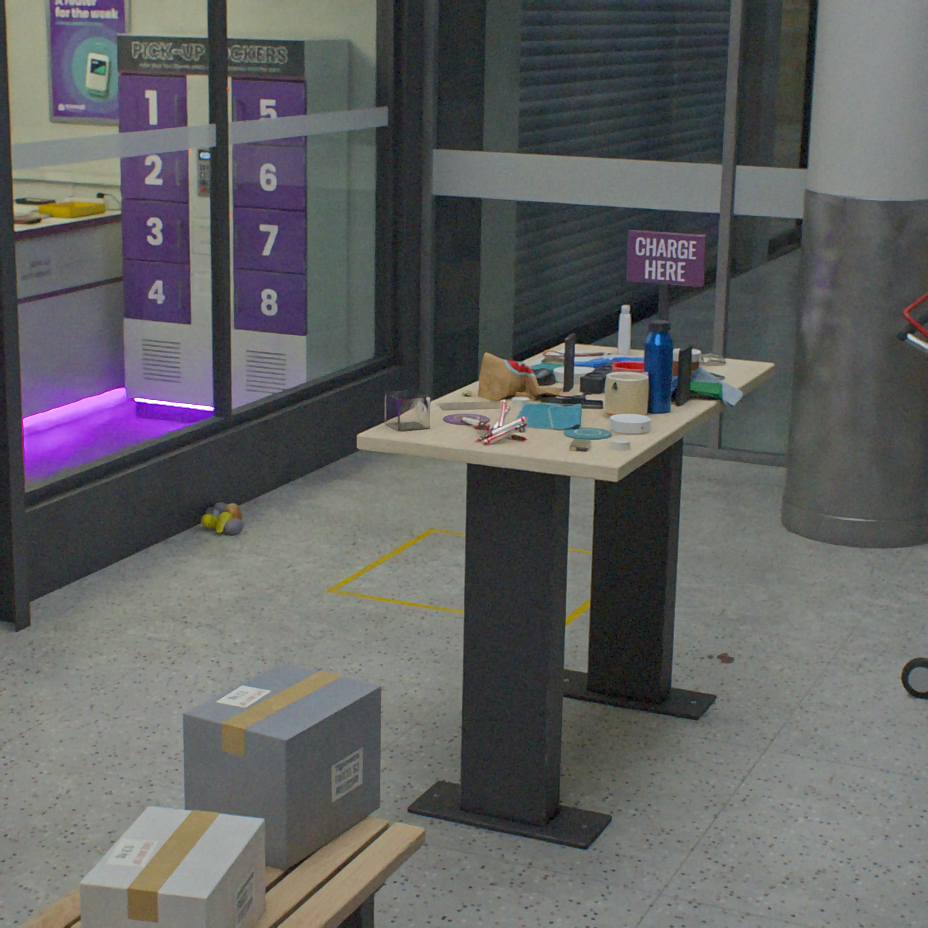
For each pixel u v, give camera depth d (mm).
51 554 5975
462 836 4312
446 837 4305
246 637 5619
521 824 4346
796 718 5064
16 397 5485
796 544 6698
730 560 6490
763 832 4363
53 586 6006
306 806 3169
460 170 8587
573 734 4924
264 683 3333
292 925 2959
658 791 4578
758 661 5498
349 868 3156
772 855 4246
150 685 5214
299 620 5781
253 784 3140
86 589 6041
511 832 4323
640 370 4413
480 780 4373
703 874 4147
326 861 3180
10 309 5410
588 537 6736
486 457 4002
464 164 8621
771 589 6177
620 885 4087
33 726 4908
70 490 6092
